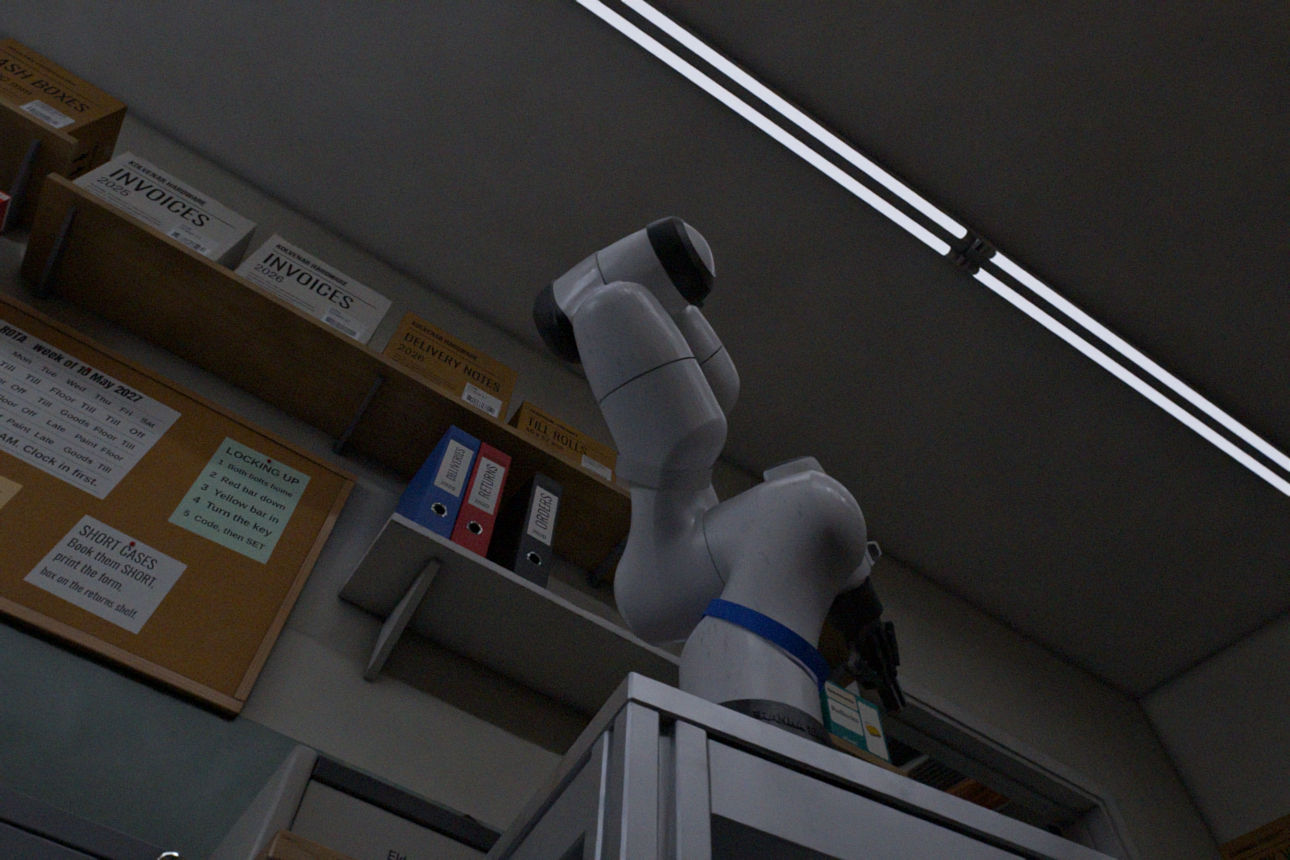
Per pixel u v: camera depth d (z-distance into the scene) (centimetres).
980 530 302.1
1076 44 216.5
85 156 199.8
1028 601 317.7
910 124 230.7
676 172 243.7
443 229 259.7
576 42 227.4
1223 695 313.3
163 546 152.2
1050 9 212.8
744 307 264.3
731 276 259.2
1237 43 213.0
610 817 33.2
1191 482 283.2
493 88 235.8
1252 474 279.4
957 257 239.2
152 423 170.5
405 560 159.5
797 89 228.6
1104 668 332.4
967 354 265.8
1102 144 228.8
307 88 240.6
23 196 187.7
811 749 38.8
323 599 164.2
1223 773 300.1
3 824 64.1
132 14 234.1
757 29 221.5
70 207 171.3
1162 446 276.9
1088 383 267.3
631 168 244.3
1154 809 283.9
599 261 91.0
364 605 167.1
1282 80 216.5
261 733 139.0
